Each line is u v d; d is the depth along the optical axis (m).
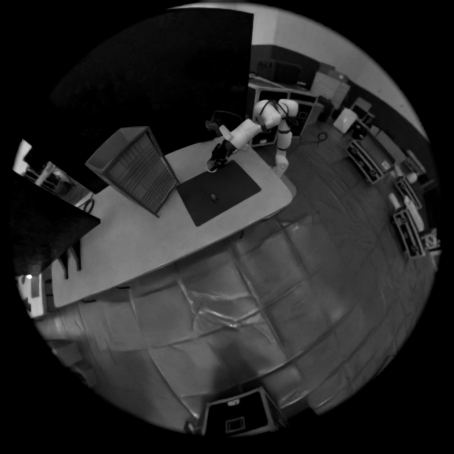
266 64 0.914
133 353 0.699
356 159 1.564
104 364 0.539
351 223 1.242
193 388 0.576
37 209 0.144
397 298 0.696
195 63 0.225
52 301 0.723
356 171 1.659
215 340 0.838
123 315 0.876
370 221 1.242
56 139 0.159
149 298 0.980
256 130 0.354
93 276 0.395
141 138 0.272
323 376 0.520
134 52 0.117
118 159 0.235
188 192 0.554
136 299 0.965
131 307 0.924
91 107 0.179
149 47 0.124
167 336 0.834
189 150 0.679
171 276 1.077
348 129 2.224
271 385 0.575
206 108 0.411
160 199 0.484
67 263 0.403
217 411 0.328
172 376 0.630
